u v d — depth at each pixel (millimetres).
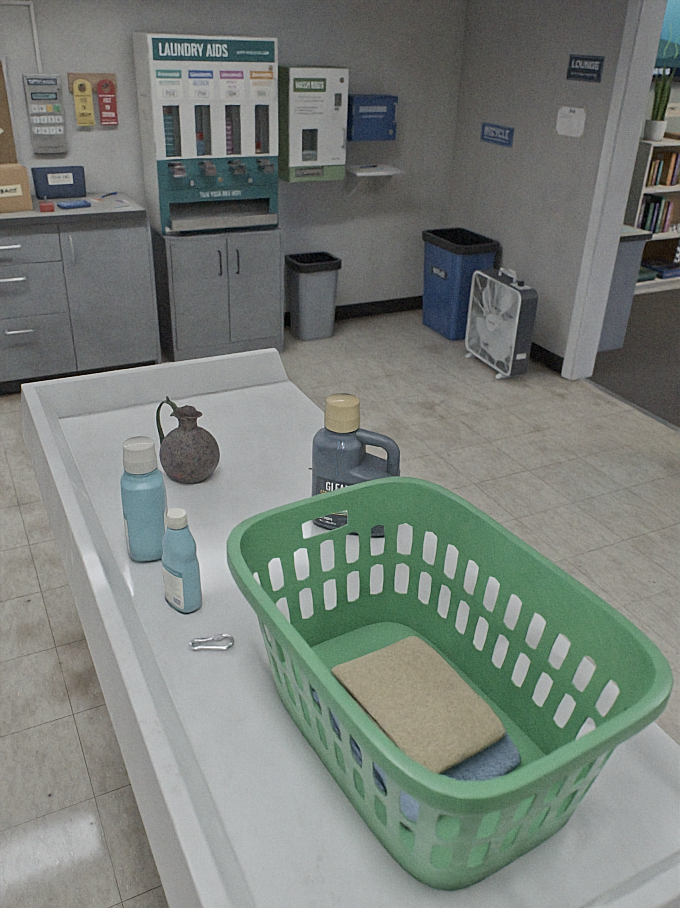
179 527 1355
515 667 1340
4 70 3834
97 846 1904
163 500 1509
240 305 4543
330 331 5019
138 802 1139
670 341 5218
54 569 2844
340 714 903
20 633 2545
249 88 4099
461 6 4770
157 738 1082
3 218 3664
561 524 3226
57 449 1788
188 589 1398
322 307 4905
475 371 4636
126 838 1925
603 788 1132
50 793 2028
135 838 1926
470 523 1276
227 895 893
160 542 1540
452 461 3662
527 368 4707
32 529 3058
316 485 1639
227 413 2163
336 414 1560
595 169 4112
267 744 1179
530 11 4317
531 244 4666
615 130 3930
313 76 4302
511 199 4751
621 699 1034
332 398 1584
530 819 952
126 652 1226
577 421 4089
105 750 2153
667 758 1183
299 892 980
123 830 1944
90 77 4019
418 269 5470
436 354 4855
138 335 4240
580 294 4361
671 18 5382
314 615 1345
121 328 4180
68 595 2720
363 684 1169
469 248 4755
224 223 4280
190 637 1376
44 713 2258
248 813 1075
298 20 4376
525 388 4442
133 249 4026
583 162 4178
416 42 4741
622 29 3794
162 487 1500
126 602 1403
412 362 4725
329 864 1014
